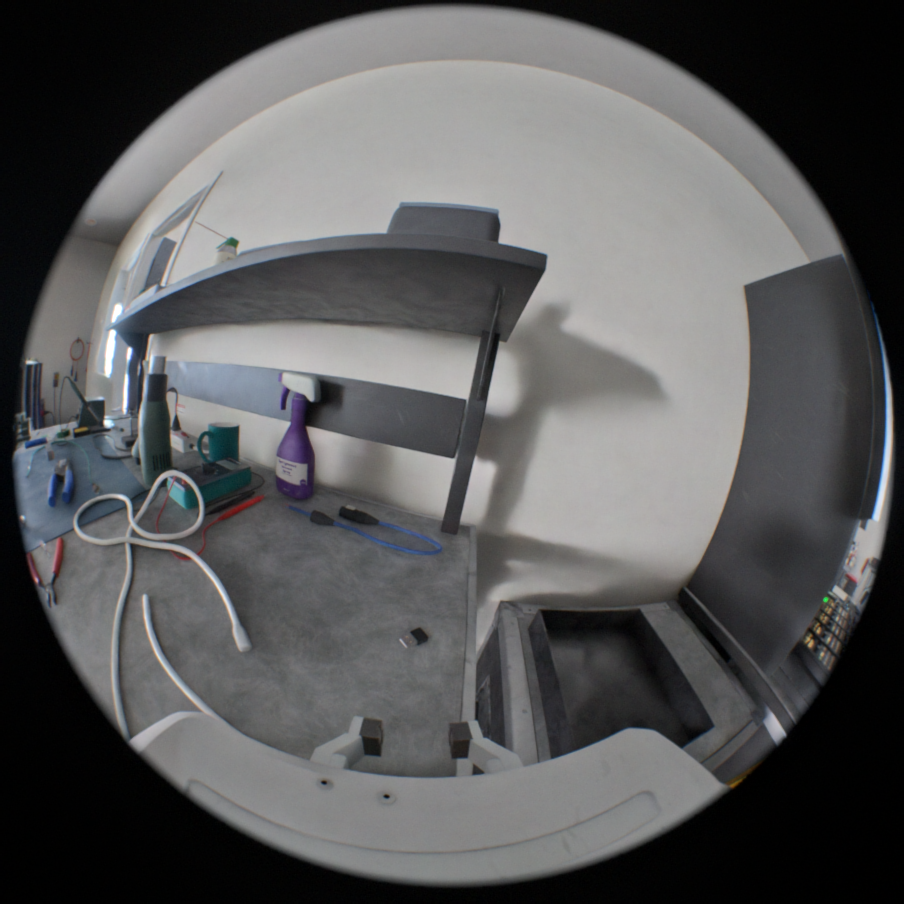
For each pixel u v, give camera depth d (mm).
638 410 441
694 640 292
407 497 506
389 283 242
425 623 224
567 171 347
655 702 177
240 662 104
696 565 486
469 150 355
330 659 150
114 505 133
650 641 301
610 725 164
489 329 359
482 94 272
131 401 776
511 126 318
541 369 447
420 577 299
